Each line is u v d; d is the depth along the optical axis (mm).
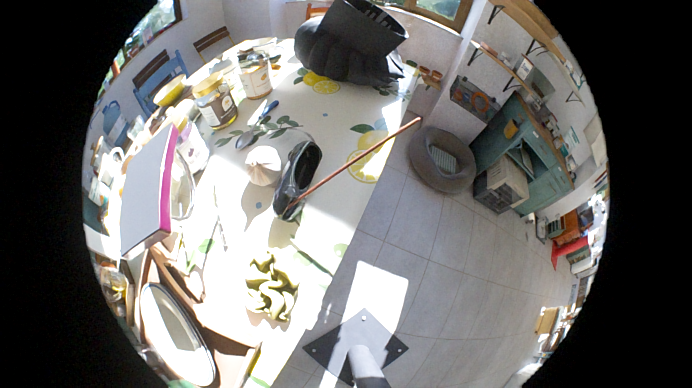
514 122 701
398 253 954
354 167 269
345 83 368
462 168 1139
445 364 588
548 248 997
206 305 135
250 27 946
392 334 726
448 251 974
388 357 649
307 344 676
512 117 742
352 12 197
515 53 384
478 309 781
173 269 146
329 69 292
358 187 255
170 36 390
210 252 190
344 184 255
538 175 718
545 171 635
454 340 685
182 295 111
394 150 1264
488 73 648
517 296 783
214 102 219
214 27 794
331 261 209
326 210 237
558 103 386
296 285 169
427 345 687
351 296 832
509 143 766
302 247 213
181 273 152
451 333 715
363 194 252
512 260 947
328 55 271
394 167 1199
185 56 741
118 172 128
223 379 83
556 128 550
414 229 1023
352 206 243
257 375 113
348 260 918
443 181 1061
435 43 831
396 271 908
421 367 601
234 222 214
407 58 1063
